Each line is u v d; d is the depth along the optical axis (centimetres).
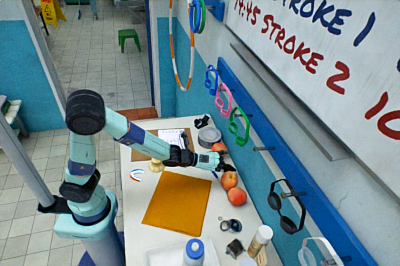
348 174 55.0
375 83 44.5
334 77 53.3
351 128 50.8
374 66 44.3
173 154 91.7
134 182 108.9
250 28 85.9
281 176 81.8
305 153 68.4
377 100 44.6
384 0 41.2
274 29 72.3
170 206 100.0
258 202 101.2
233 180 104.7
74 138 69.1
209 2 120.0
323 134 56.5
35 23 195.7
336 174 58.4
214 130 130.7
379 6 42.1
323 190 63.4
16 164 83.7
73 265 159.9
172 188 106.6
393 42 40.6
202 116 147.2
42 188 96.1
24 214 183.7
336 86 53.1
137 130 78.6
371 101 45.7
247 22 87.4
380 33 42.5
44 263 159.8
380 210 48.6
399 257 46.0
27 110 231.5
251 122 92.8
